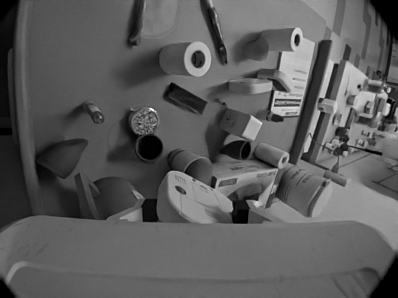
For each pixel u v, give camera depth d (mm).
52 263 71
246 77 420
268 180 491
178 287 67
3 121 961
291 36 344
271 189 518
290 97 524
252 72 424
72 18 223
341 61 1006
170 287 67
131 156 337
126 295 63
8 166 658
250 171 444
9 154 741
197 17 312
